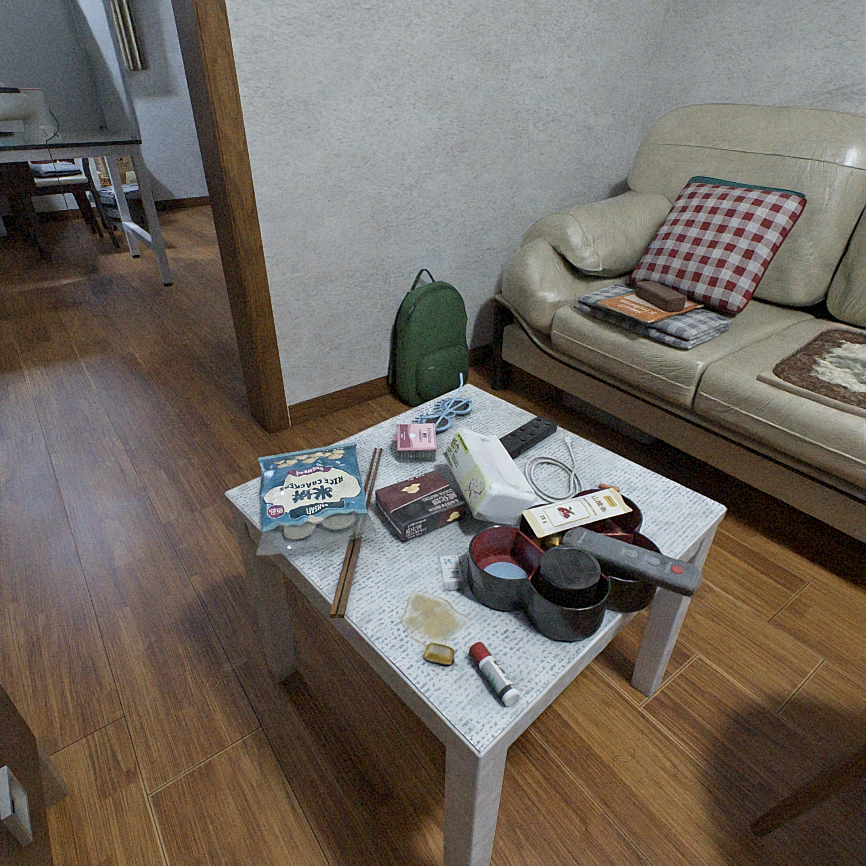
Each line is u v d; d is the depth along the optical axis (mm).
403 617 678
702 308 1543
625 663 1137
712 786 942
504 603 675
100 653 1151
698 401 1396
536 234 1827
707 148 1756
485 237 2047
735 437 1377
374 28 1507
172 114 4636
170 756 978
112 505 1545
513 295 1812
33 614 1233
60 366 2275
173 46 4448
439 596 705
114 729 1018
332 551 771
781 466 1307
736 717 1043
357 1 1454
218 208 1549
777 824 845
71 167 3572
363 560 757
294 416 1881
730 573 1345
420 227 1863
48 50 2996
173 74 4525
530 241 1850
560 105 1990
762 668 1130
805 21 1769
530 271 1744
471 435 864
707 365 1386
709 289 1494
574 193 2219
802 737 1013
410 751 987
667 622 963
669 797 927
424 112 1696
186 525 1478
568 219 1750
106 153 2712
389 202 1756
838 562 1378
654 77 2193
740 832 885
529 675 613
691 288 1523
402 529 772
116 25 4113
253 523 824
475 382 2177
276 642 1037
